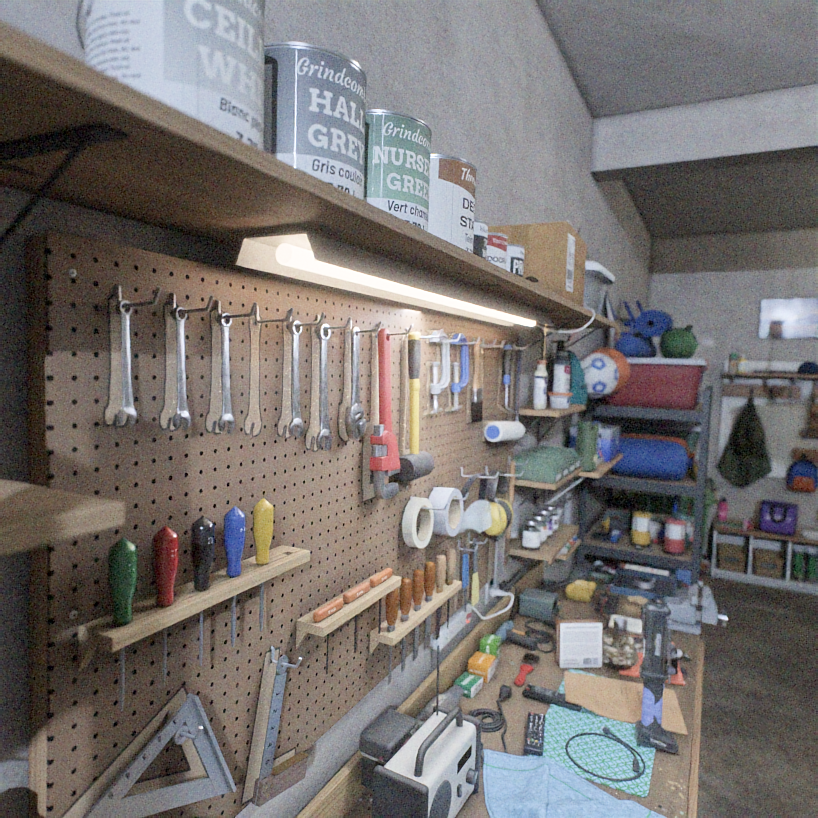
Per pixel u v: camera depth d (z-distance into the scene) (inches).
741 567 210.00
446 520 56.48
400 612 53.40
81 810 27.08
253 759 37.33
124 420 27.65
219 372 32.70
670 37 92.61
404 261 38.54
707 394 118.62
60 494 19.99
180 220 29.04
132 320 27.72
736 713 129.42
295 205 25.40
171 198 25.02
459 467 64.90
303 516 40.34
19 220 19.61
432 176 42.82
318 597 42.52
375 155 35.72
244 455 34.87
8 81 14.75
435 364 55.65
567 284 64.34
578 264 69.49
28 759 26.68
